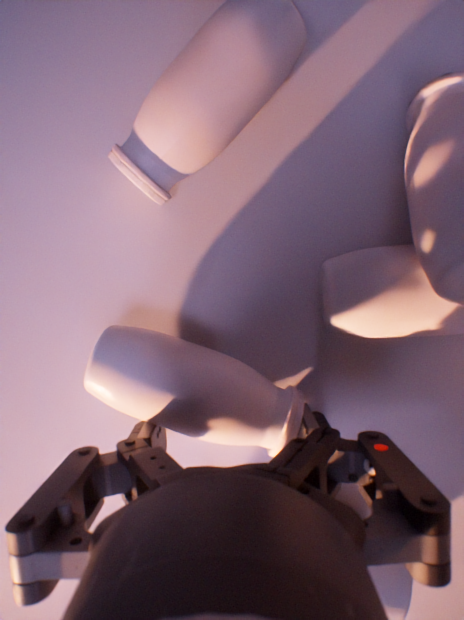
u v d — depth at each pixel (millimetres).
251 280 234
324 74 224
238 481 103
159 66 230
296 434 202
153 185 204
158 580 74
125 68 231
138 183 202
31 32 234
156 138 196
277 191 230
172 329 239
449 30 218
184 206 234
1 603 259
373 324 193
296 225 230
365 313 191
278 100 227
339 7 221
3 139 239
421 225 166
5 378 249
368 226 228
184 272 237
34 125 237
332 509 133
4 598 258
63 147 237
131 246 238
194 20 227
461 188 155
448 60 219
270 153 229
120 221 237
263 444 210
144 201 236
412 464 155
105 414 246
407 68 221
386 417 234
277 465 150
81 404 246
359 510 239
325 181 228
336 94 224
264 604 67
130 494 184
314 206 229
